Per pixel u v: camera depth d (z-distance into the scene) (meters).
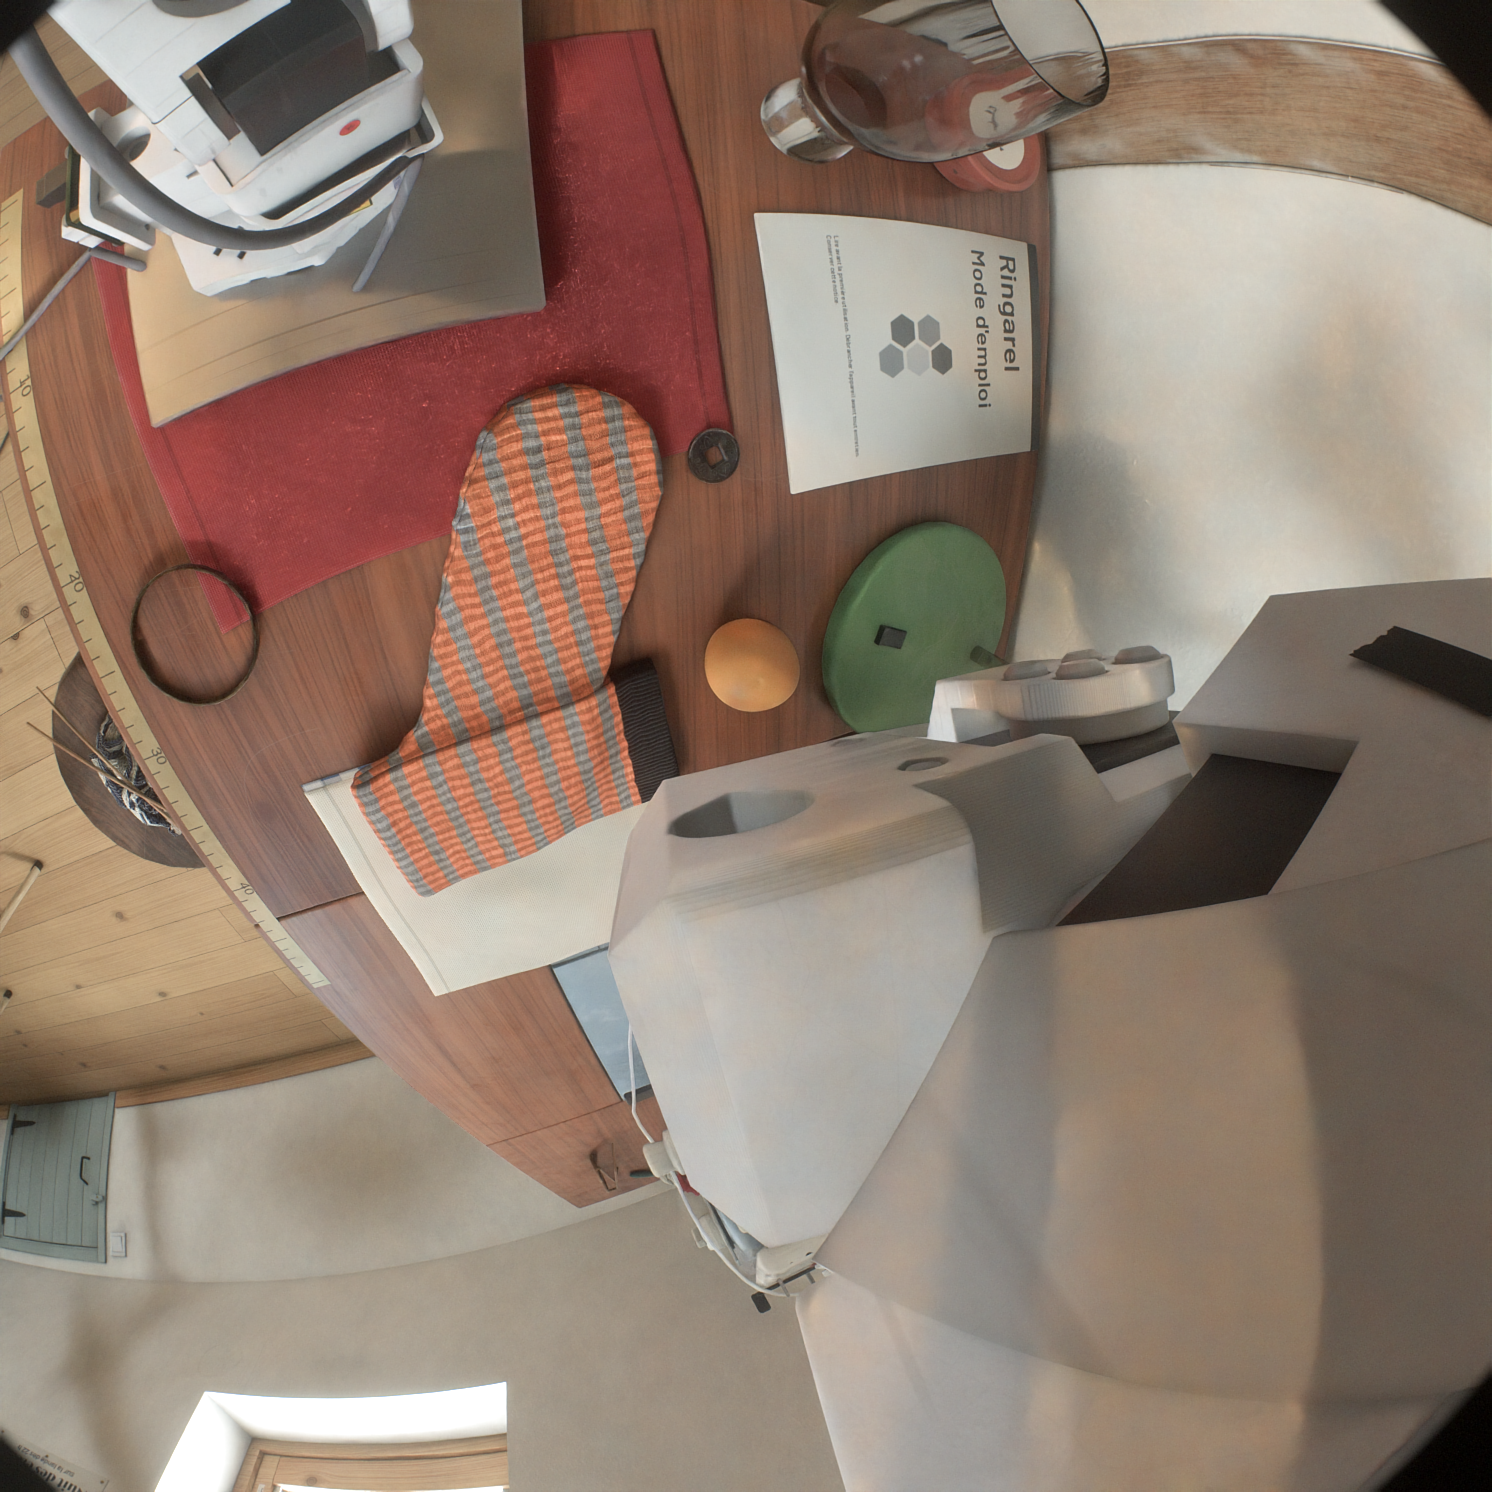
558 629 0.266
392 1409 0.453
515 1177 1.104
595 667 0.285
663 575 0.284
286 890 0.276
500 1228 0.993
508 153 0.137
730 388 0.244
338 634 0.226
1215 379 0.217
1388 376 0.115
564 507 0.236
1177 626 0.309
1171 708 0.331
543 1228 1.003
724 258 0.205
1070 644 0.403
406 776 0.259
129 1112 0.997
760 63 0.145
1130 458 0.298
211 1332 0.494
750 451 0.266
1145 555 0.316
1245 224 0.142
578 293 0.192
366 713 0.252
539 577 0.249
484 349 0.191
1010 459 0.335
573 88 0.132
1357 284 0.103
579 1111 0.560
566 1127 0.573
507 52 0.105
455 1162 1.121
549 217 0.168
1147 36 0.094
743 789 0.054
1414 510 0.133
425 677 0.257
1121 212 0.207
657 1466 0.362
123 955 0.892
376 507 0.206
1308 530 0.201
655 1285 0.776
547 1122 0.548
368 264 0.131
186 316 0.116
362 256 0.140
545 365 0.205
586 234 0.178
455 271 0.159
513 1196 1.063
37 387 0.093
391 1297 0.755
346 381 0.173
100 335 0.102
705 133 0.164
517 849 0.312
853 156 0.189
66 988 0.823
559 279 0.186
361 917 0.309
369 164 0.085
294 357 0.150
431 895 0.301
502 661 0.262
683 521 0.272
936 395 0.284
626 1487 0.323
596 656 0.282
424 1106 1.239
